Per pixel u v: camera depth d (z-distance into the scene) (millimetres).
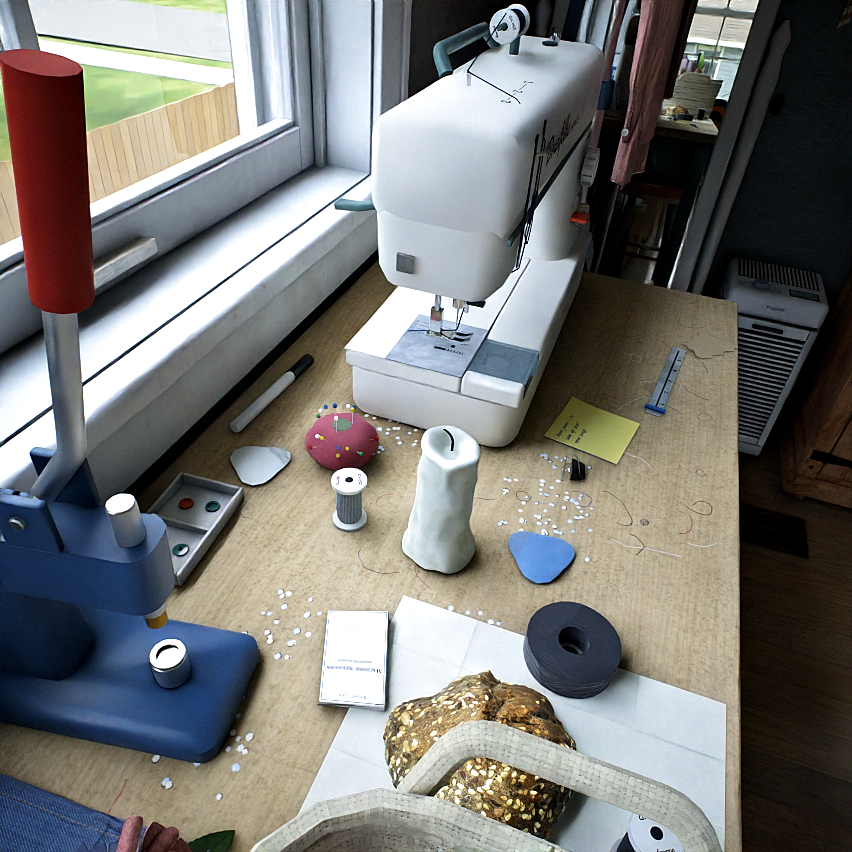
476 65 644
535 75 626
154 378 540
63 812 385
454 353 647
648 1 796
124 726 410
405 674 467
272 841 244
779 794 1159
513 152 489
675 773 425
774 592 1502
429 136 499
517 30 638
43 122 214
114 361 543
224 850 375
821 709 1288
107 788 399
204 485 588
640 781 255
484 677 448
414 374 633
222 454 631
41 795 391
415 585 527
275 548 547
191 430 674
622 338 843
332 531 565
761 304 1613
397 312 702
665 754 434
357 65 845
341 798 258
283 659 471
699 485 639
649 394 751
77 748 415
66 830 378
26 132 215
